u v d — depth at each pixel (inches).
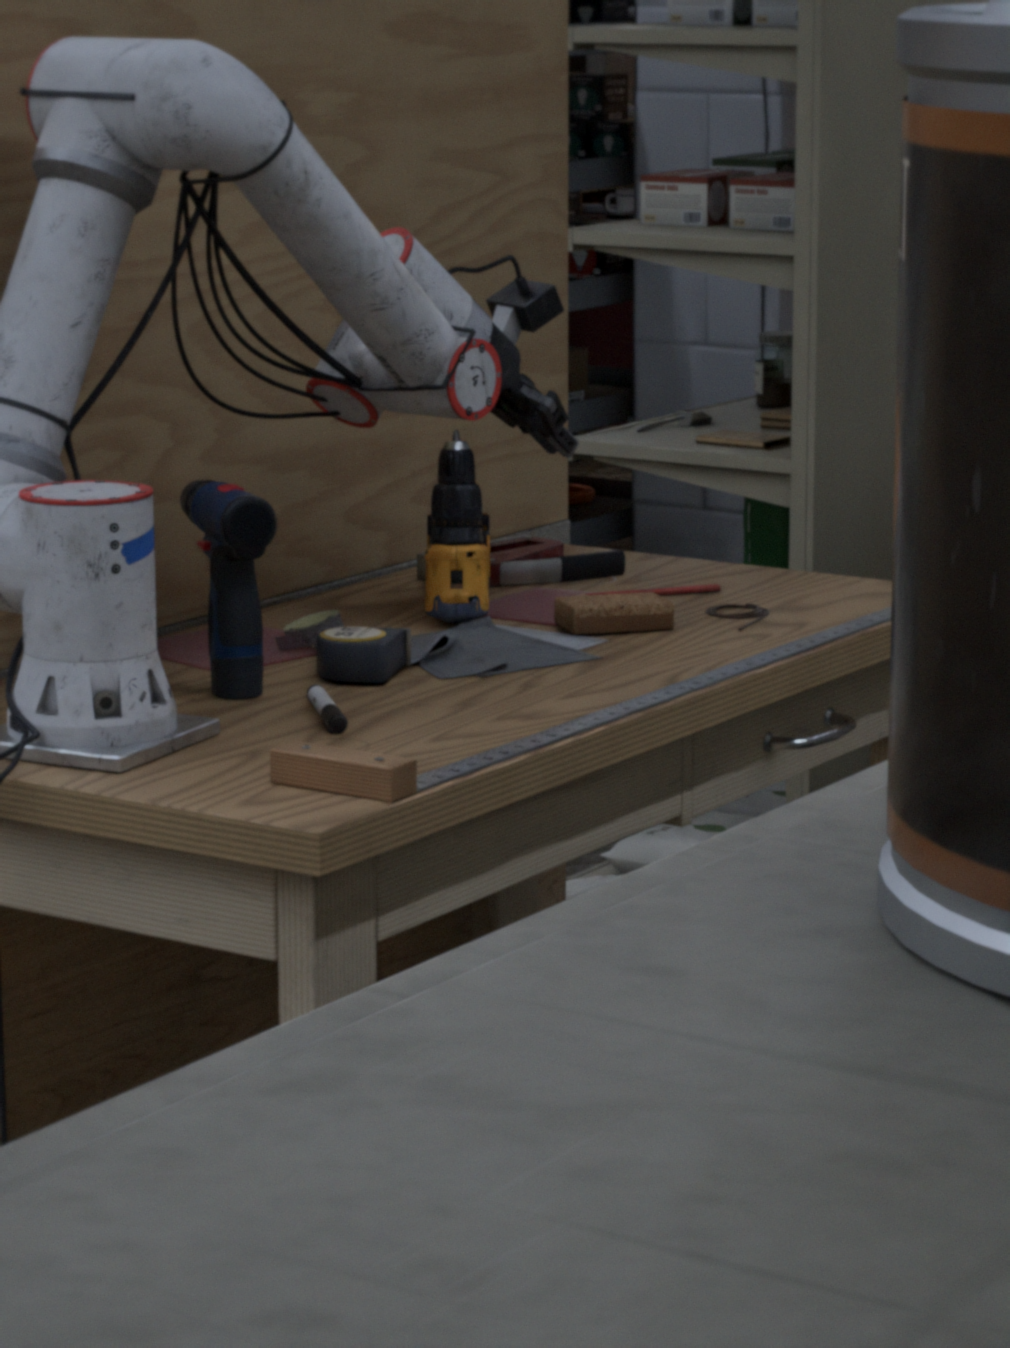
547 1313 7.89
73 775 113.25
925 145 10.19
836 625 137.19
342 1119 9.19
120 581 114.39
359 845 107.88
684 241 197.02
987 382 9.93
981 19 9.77
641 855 208.75
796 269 193.24
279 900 108.95
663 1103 9.30
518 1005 10.16
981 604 10.08
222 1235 8.37
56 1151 9.18
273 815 108.01
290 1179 8.75
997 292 9.84
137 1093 9.64
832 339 194.97
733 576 147.69
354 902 110.13
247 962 144.77
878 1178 8.74
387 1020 10.02
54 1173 8.80
